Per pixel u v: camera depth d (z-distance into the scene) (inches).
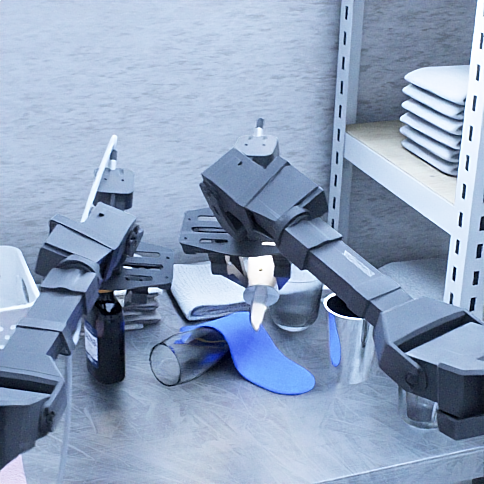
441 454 46.83
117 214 42.78
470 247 51.96
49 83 58.09
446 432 32.11
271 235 39.46
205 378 52.28
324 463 45.98
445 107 55.68
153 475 44.87
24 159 59.25
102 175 47.49
